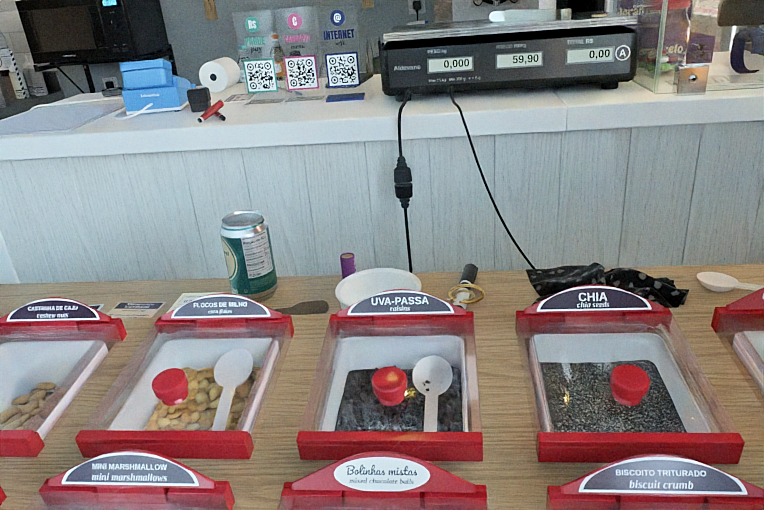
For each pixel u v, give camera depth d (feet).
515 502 1.457
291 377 1.926
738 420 1.619
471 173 3.343
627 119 3.071
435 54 3.323
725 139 3.137
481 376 1.855
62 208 3.674
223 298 2.098
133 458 1.490
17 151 3.461
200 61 9.907
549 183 3.325
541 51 3.263
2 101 9.380
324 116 3.302
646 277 2.511
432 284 2.811
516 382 1.819
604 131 3.178
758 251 3.380
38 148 3.441
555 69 3.283
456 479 1.395
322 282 2.917
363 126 3.213
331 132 3.243
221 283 2.992
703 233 3.365
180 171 3.498
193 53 9.862
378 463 1.418
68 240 3.767
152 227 3.672
